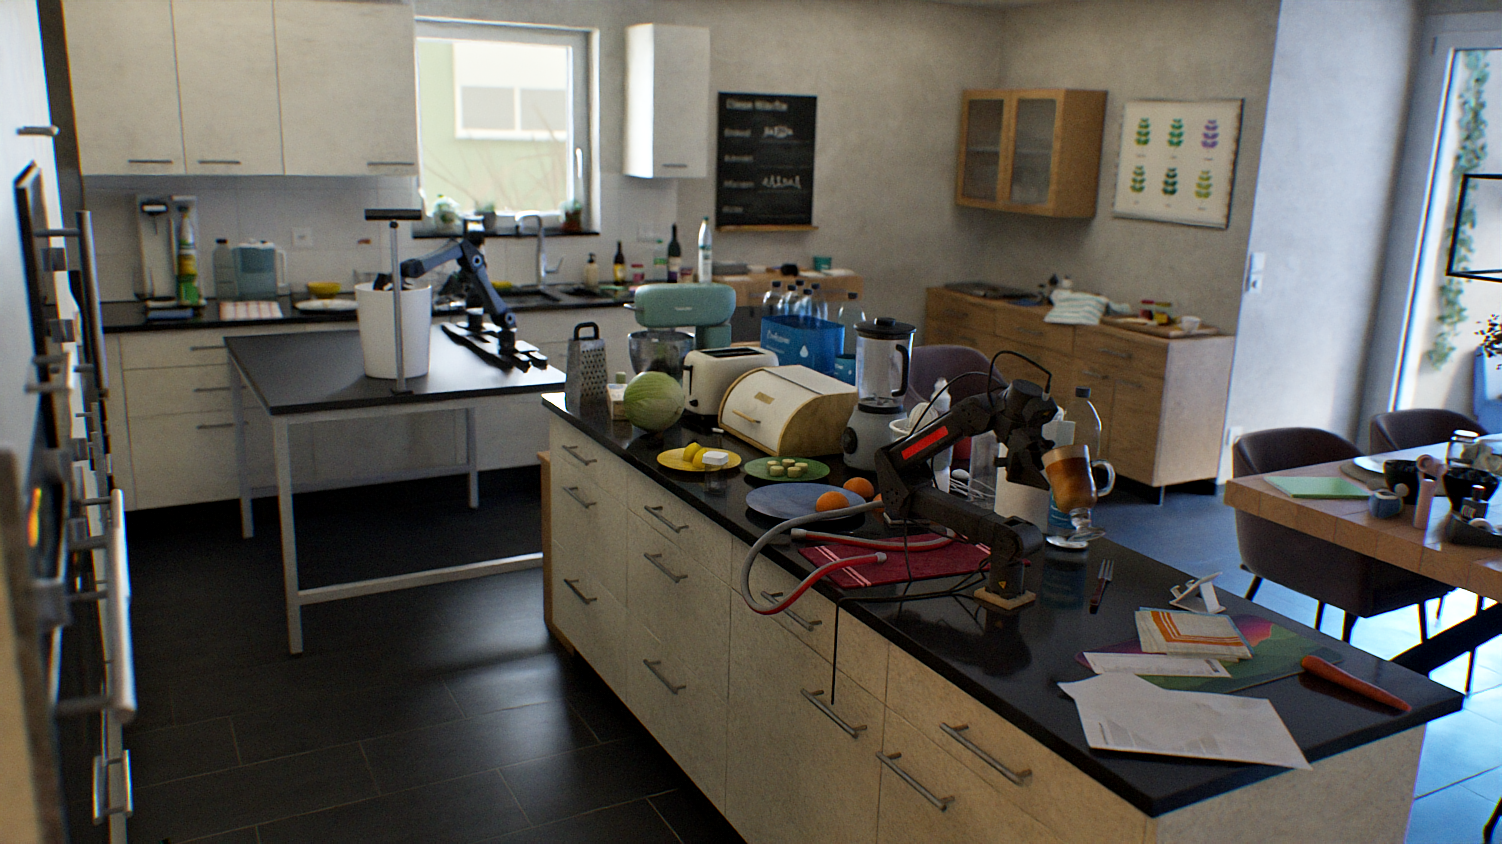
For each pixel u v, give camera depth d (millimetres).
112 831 1990
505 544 4891
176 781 3114
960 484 2847
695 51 5646
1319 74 5500
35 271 1338
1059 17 6482
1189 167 5786
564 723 3472
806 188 6506
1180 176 5839
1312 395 6033
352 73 4943
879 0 6465
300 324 4850
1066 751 1670
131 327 4536
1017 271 6976
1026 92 6334
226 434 4813
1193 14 5699
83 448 1856
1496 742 3529
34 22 2342
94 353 1749
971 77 6875
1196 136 5732
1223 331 5719
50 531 1271
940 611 2100
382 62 4989
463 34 5584
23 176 1485
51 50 4723
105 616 2766
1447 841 3023
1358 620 4390
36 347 1356
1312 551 3487
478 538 4950
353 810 3010
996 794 1853
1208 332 5631
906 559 2248
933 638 1989
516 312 5253
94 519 2725
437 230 5621
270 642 3935
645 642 3103
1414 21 5732
